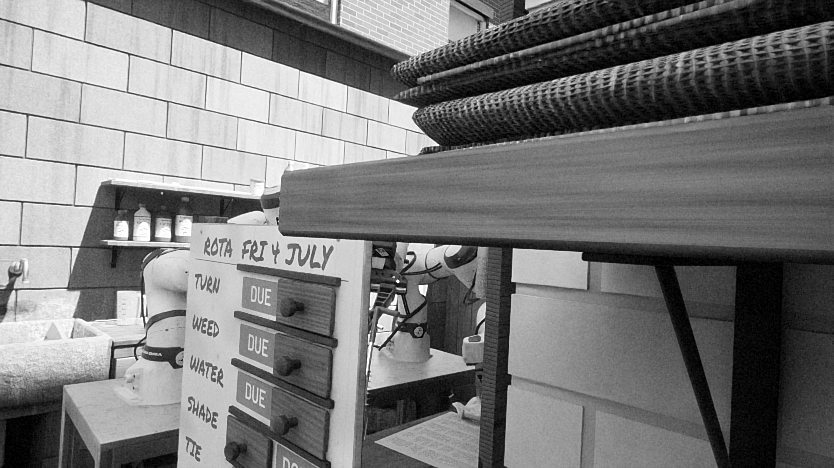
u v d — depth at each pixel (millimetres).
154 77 2675
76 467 1361
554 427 380
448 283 4390
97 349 2020
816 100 82
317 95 3407
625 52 111
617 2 105
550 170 97
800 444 277
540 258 393
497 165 106
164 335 1272
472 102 135
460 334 4269
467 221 111
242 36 3017
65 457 1344
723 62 89
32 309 2329
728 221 76
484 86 139
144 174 2654
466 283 1616
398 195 127
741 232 74
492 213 106
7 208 2254
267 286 574
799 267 280
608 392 351
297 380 506
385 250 965
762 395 282
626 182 87
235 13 2983
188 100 2803
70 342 1955
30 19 2298
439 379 1668
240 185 3039
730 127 76
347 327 468
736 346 292
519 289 410
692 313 319
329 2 6391
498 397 456
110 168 2546
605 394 353
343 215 142
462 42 134
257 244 595
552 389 385
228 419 606
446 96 151
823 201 68
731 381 300
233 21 2975
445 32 7606
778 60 83
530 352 396
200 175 2867
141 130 2638
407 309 1825
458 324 4290
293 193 162
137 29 2612
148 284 1313
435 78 142
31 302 2326
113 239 2557
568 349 374
